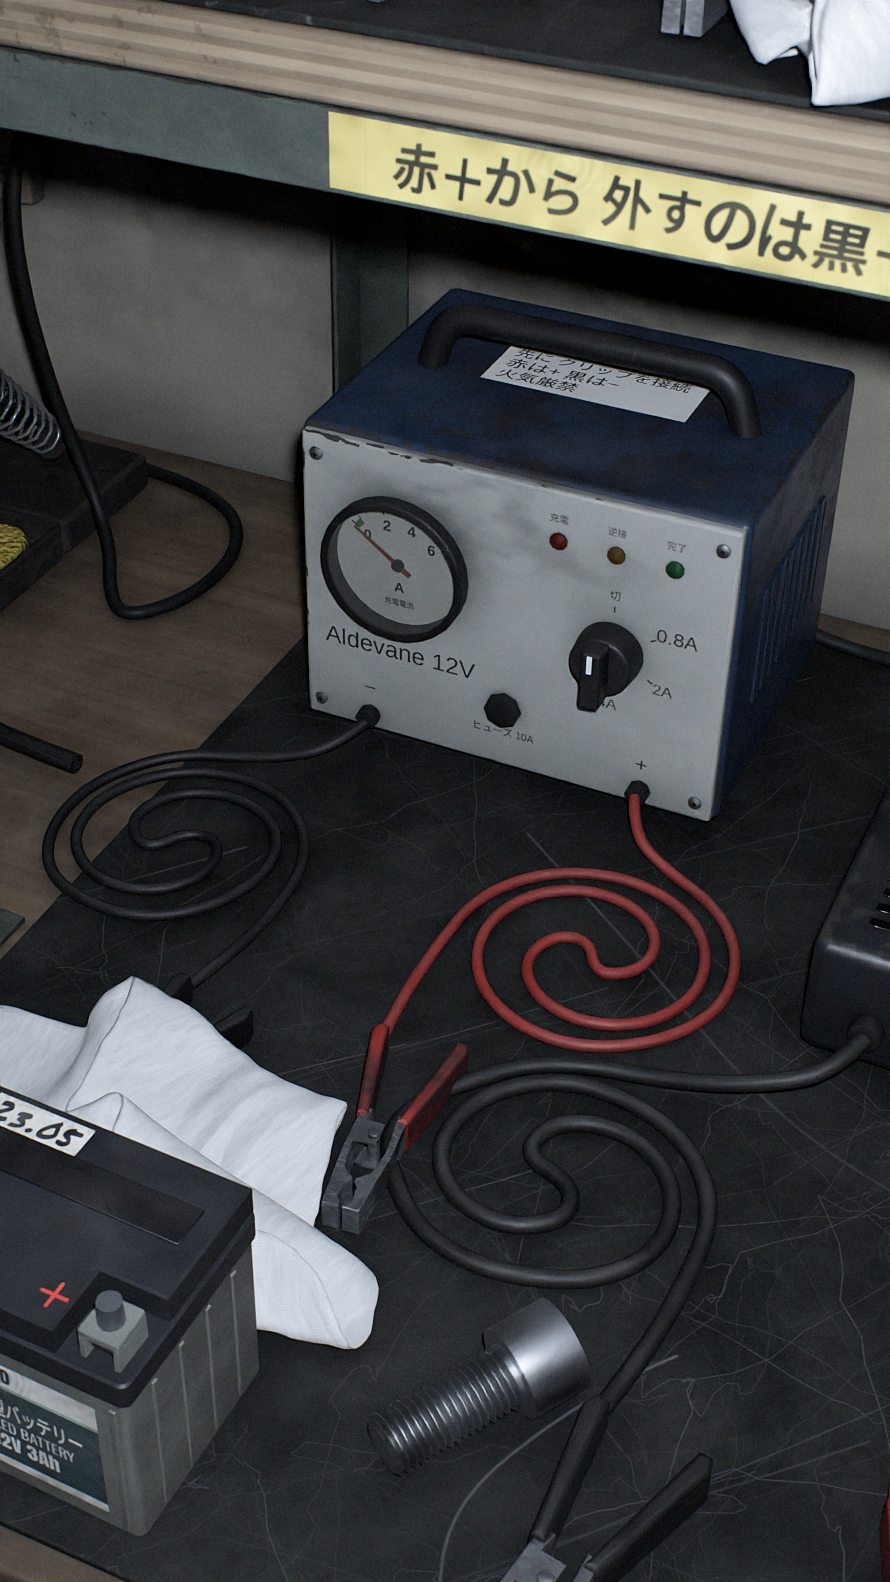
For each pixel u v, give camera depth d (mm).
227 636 980
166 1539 599
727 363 815
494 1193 706
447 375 863
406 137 524
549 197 517
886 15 457
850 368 935
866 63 460
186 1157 689
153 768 897
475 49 505
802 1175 715
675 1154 721
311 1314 646
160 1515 606
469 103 513
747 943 809
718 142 491
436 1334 659
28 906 823
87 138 566
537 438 821
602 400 847
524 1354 618
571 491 792
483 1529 604
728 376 814
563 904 826
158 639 977
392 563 840
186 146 554
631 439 821
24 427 1099
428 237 989
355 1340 652
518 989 786
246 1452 623
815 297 923
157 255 1061
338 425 827
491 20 518
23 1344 565
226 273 1049
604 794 883
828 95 462
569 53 499
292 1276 650
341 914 818
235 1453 623
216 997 780
